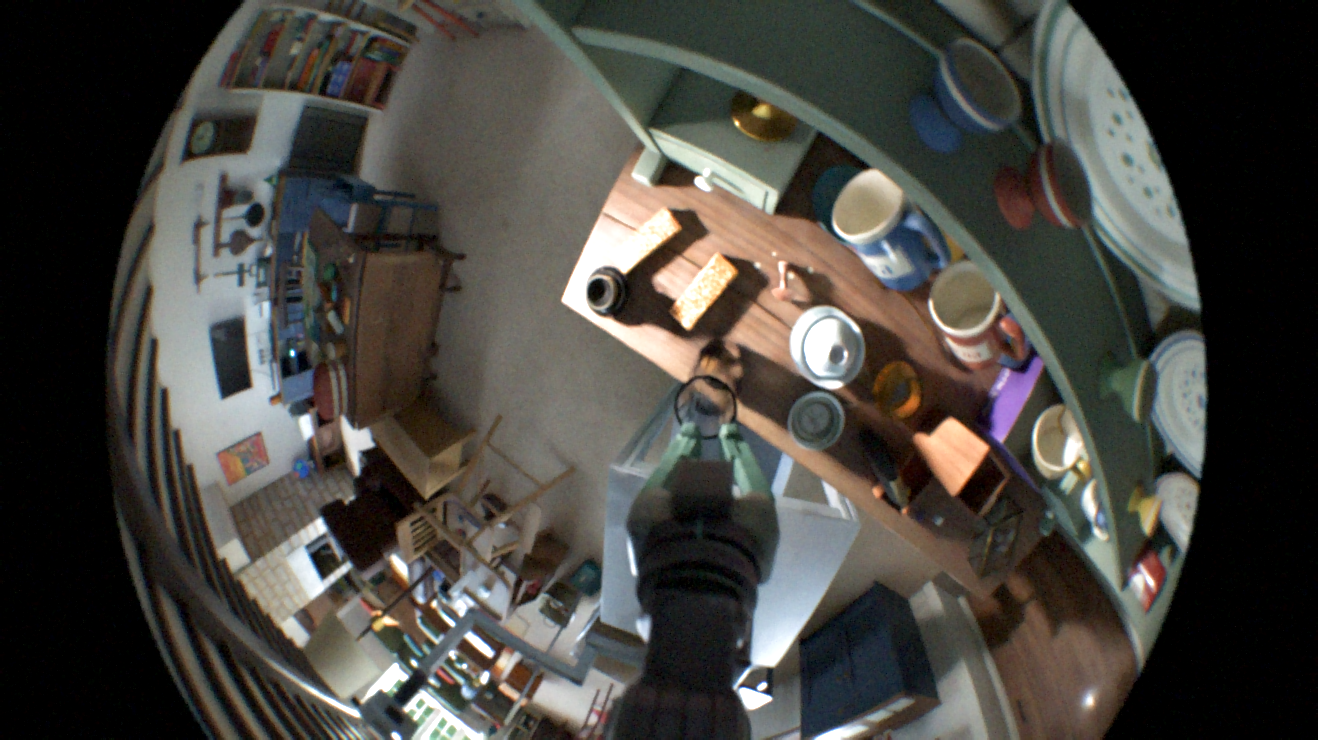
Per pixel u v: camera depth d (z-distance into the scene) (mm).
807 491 1451
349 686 664
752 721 1816
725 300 497
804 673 1448
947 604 1209
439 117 1410
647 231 485
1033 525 391
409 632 3205
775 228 444
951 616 1112
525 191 1420
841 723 938
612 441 1665
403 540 1100
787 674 1874
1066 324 106
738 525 155
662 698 84
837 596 1566
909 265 226
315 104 1006
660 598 127
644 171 439
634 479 657
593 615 1925
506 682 2538
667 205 478
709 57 141
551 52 1146
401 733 223
